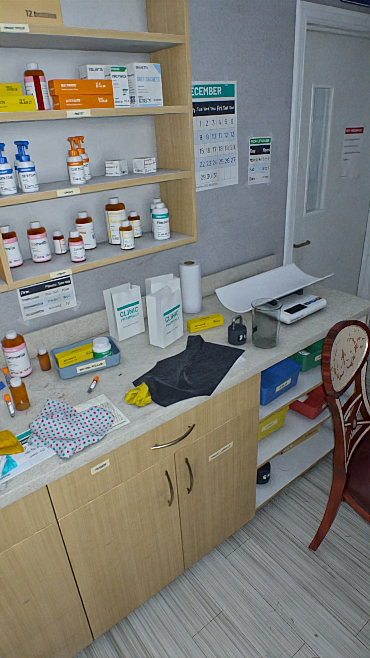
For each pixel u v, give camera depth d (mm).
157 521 1391
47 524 1095
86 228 1440
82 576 1251
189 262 1787
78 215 1440
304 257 2541
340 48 2129
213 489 1538
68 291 1563
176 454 1333
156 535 1415
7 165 1136
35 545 1094
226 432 1465
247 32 1663
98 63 1345
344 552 1739
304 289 2009
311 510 1938
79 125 1376
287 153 2040
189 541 1558
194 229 1560
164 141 1530
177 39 1267
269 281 1896
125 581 1395
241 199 1953
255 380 1467
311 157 2301
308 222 2449
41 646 1244
